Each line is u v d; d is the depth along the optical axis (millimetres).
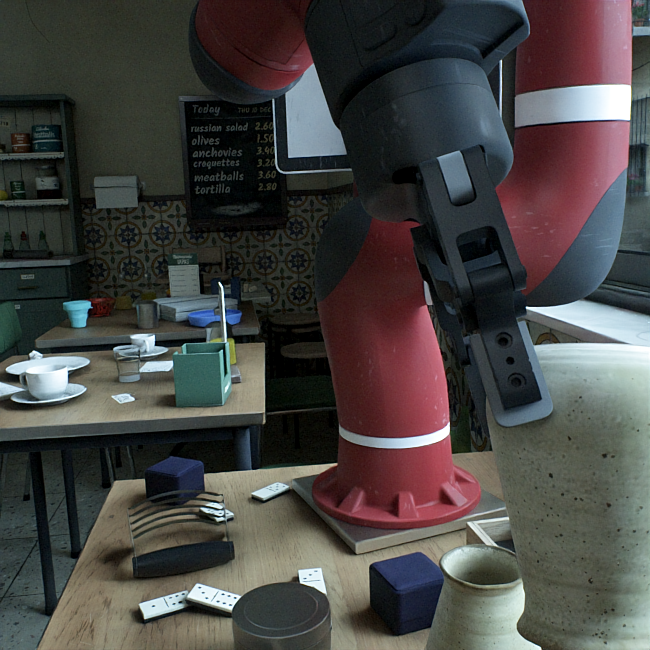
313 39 345
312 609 559
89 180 4066
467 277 253
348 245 712
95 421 1285
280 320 3966
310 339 4368
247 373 1616
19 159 3962
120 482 986
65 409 1373
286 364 4374
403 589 606
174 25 3990
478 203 259
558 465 267
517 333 264
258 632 532
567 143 644
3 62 3914
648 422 256
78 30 3935
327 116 795
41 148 3827
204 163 4103
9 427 1270
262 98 471
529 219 656
